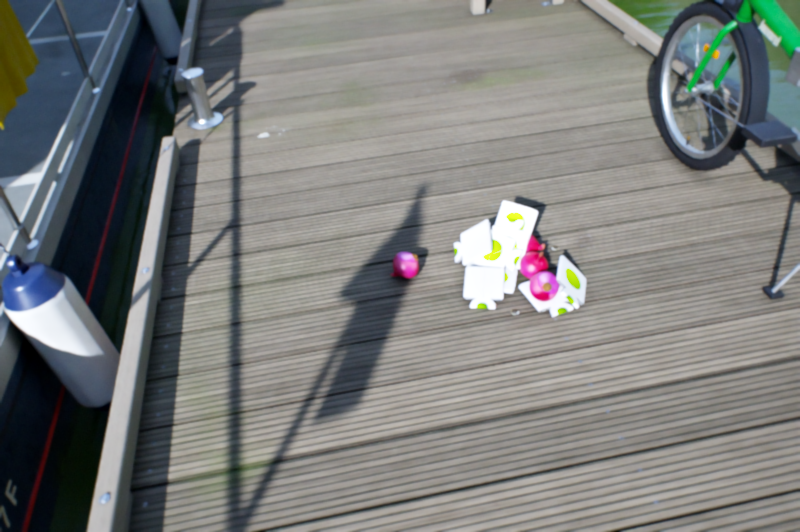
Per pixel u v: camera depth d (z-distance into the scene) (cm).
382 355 151.5
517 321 157.6
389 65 284.6
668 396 137.7
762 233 178.7
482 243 170.1
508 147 223.1
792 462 124.0
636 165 209.5
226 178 217.8
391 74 276.9
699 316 155.4
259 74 285.0
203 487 127.1
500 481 125.3
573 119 236.2
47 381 184.1
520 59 281.5
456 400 140.1
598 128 229.9
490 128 234.5
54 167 222.7
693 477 122.8
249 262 181.6
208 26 338.2
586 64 273.4
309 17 340.2
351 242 186.2
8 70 194.7
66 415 192.6
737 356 145.2
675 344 149.0
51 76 296.9
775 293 158.4
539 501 120.8
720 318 154.5
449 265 175.6
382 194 204.7
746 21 169.4
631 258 173.6
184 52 288.9
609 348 149.2
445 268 174.7
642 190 198.2
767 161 206.9
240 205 204.5
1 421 156.4
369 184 209.8
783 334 149.5
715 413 133.7
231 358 153.5
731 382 139.6
